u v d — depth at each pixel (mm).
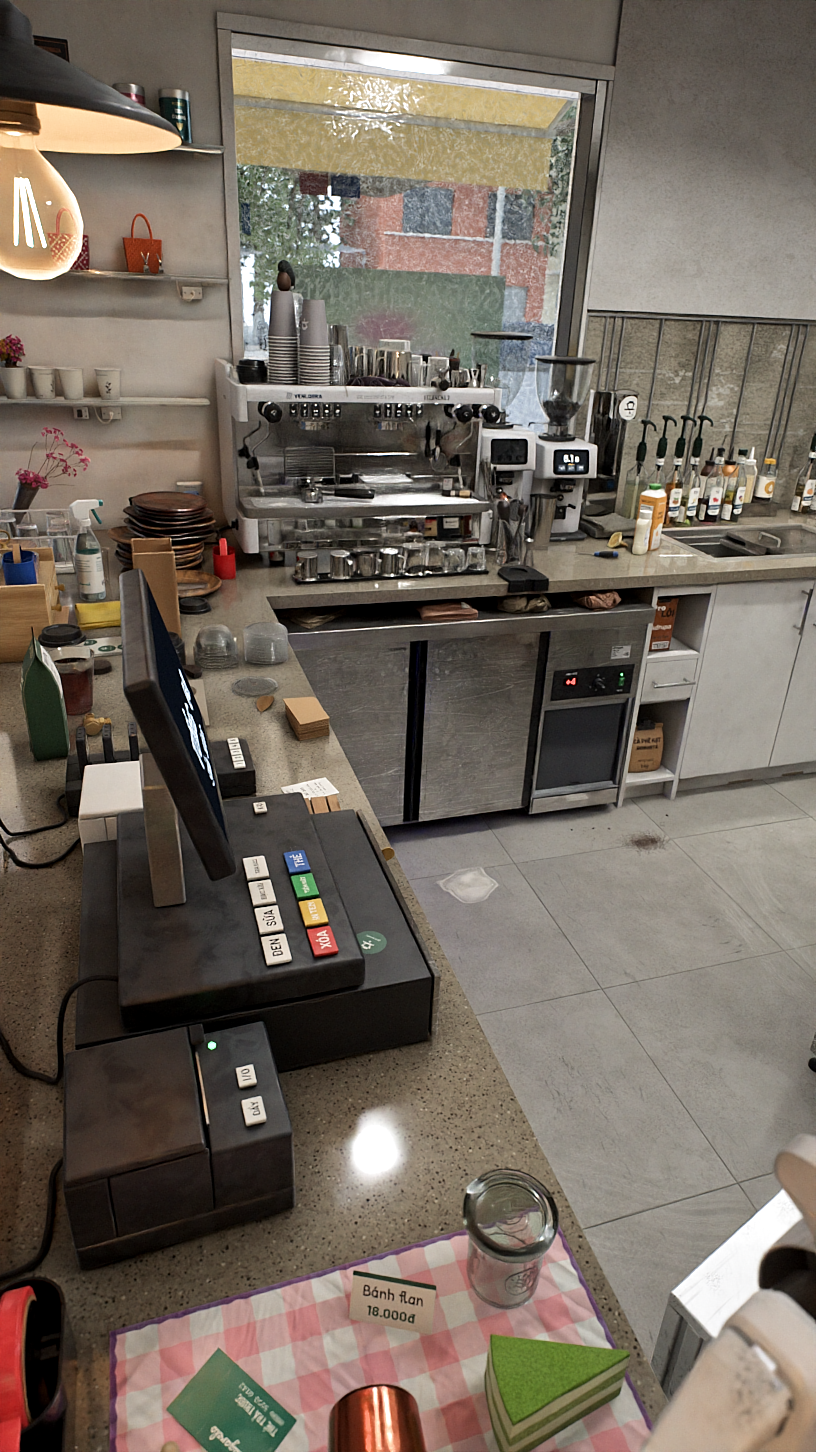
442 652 2668
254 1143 752
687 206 3135
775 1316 326
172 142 804
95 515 2284
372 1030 963
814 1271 421
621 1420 668
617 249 3126
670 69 2921
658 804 3254
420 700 2753
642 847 2990
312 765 1575
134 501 2558
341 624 2546
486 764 2904
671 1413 302
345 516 2675
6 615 1893
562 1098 2030
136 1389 673
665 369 3389
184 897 980
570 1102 2021
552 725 2955
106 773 1275
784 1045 2206
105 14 2431
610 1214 1775
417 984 954
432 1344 711
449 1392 680
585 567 2844
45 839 1331
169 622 2002
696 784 3365
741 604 2983
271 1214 799
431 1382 686
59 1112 895
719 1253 855
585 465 3041
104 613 2223
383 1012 957
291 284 2483
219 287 2807
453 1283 755
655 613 2950
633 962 2462
